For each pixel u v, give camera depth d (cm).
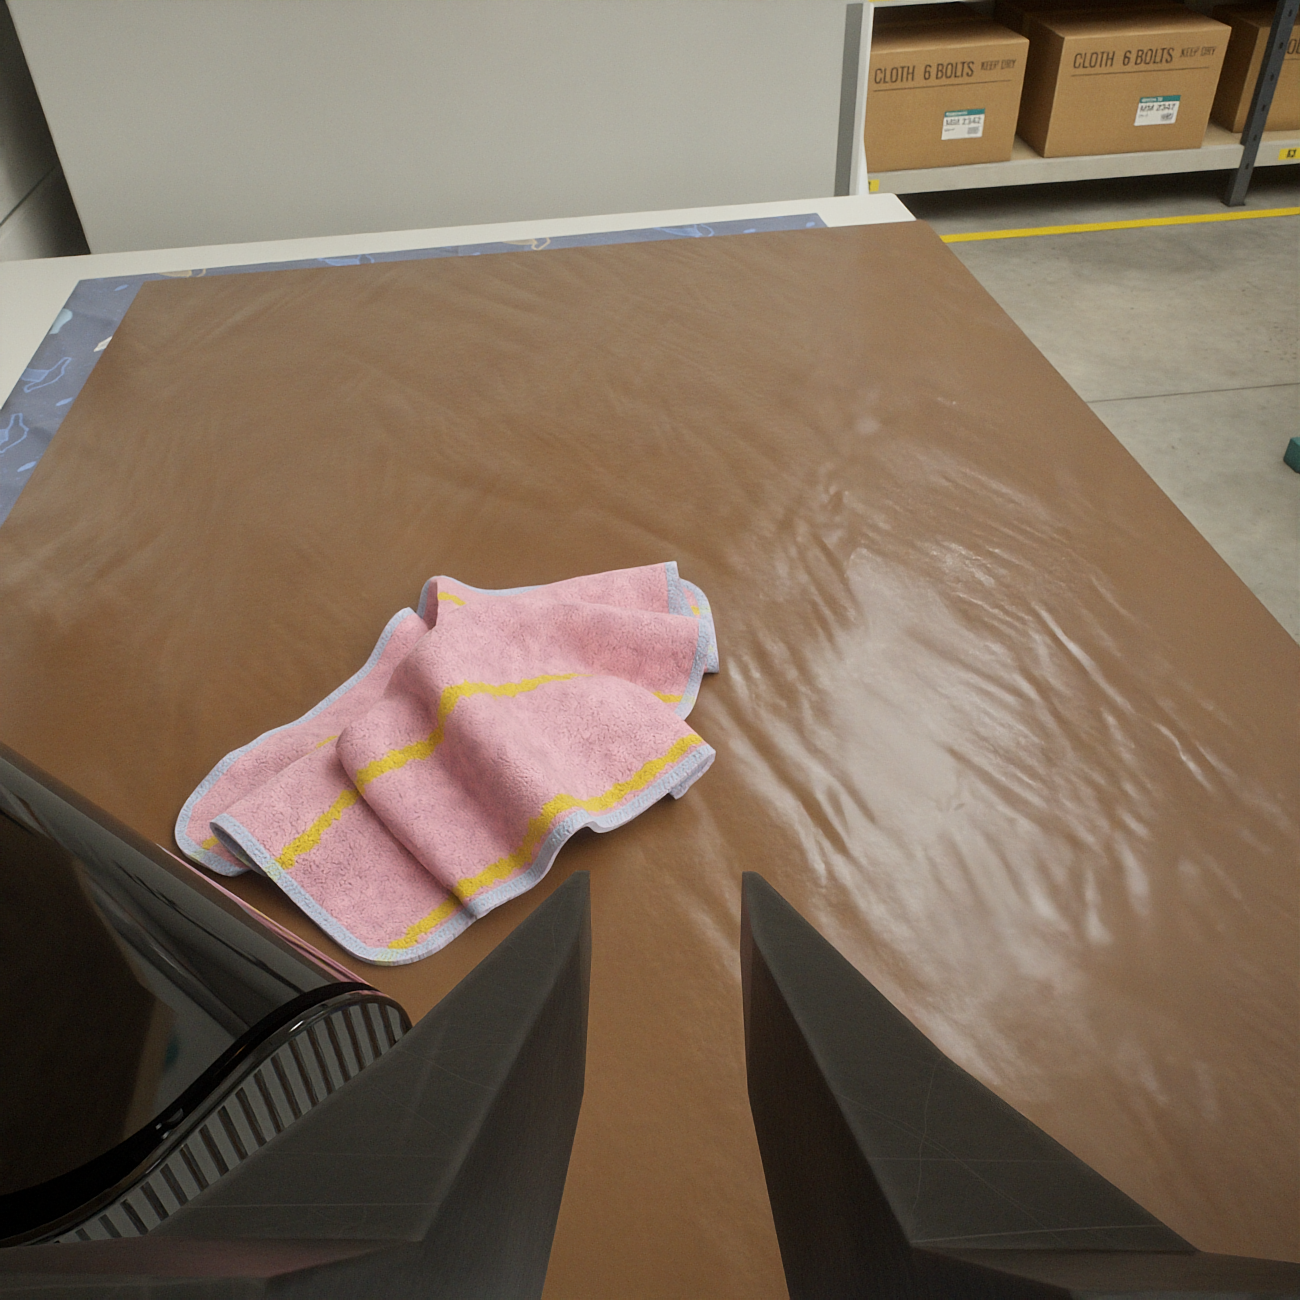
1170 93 307.0
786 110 82.8
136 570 47.5
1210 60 302.5
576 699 36.5
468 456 53.7
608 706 36.6
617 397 57.7
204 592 46.1
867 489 50.1
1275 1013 29.8
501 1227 8.5
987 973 31.0
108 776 38.2
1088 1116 27.9
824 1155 8.5
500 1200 8.4
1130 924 32.1
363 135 80.8
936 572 45.2
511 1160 8.7
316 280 71.3
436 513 50.0
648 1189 26.9
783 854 34.5
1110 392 244.1
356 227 84.7
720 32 79.2
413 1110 8.0
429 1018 9.2
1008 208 332.2
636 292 67.8
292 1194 7.1
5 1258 5.4
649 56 79.7
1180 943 31.5
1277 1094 28.1
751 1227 26.2
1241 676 39.8
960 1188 7.2
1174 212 324.5
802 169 85.5
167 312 68.3
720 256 71.7
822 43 80.3
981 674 40.4
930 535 47.2
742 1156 27.4
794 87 81.9
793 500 49.6
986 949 31.6
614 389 58.3
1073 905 32.7
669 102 81.7
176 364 62.7
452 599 42.1
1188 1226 25.8
